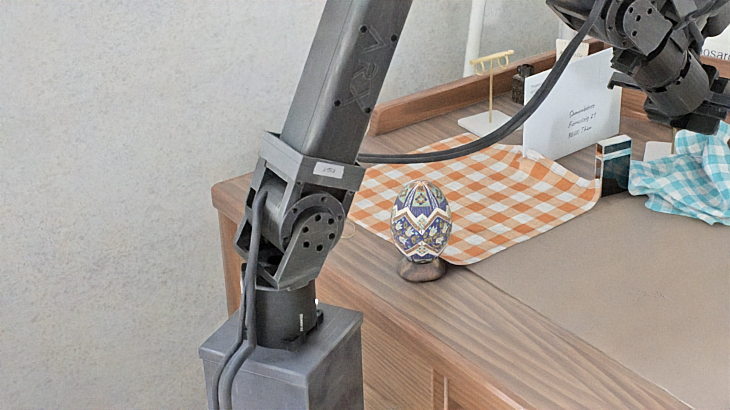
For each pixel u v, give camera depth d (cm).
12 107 133.5
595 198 124.9
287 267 92.3
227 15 145.8
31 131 135.9
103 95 139.7
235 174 155.3
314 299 97.2
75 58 135.9
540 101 108.3
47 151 138.0
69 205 142.4
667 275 111.4
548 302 107.8
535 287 110.2
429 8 164.8
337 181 93.0
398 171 133.4
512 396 95.9
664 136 139.8
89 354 151.9
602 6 102.0
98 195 144.2
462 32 170.1
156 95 144.0
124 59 139.6
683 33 107.5
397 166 134.6
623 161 125.3
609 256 114.9
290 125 93.5
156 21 140.3
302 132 92.0
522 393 96.1
